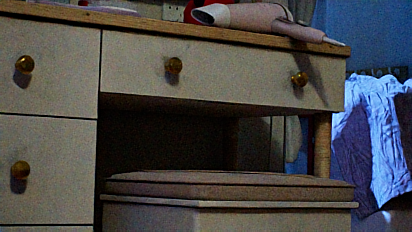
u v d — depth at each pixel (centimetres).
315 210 203.3
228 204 187.4
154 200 193.5
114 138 244.3
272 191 194.2
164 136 252.9
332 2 460.8
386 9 432.8
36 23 184.2
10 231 180.0
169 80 201.0
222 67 208.9
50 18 185.6
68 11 186.8
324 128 229.4
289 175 205.8
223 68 209.1
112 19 192.3
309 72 223.0
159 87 199.6
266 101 215.6
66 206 186.7
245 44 214.0
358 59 444.9
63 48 187.3
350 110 332.4
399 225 326.6
